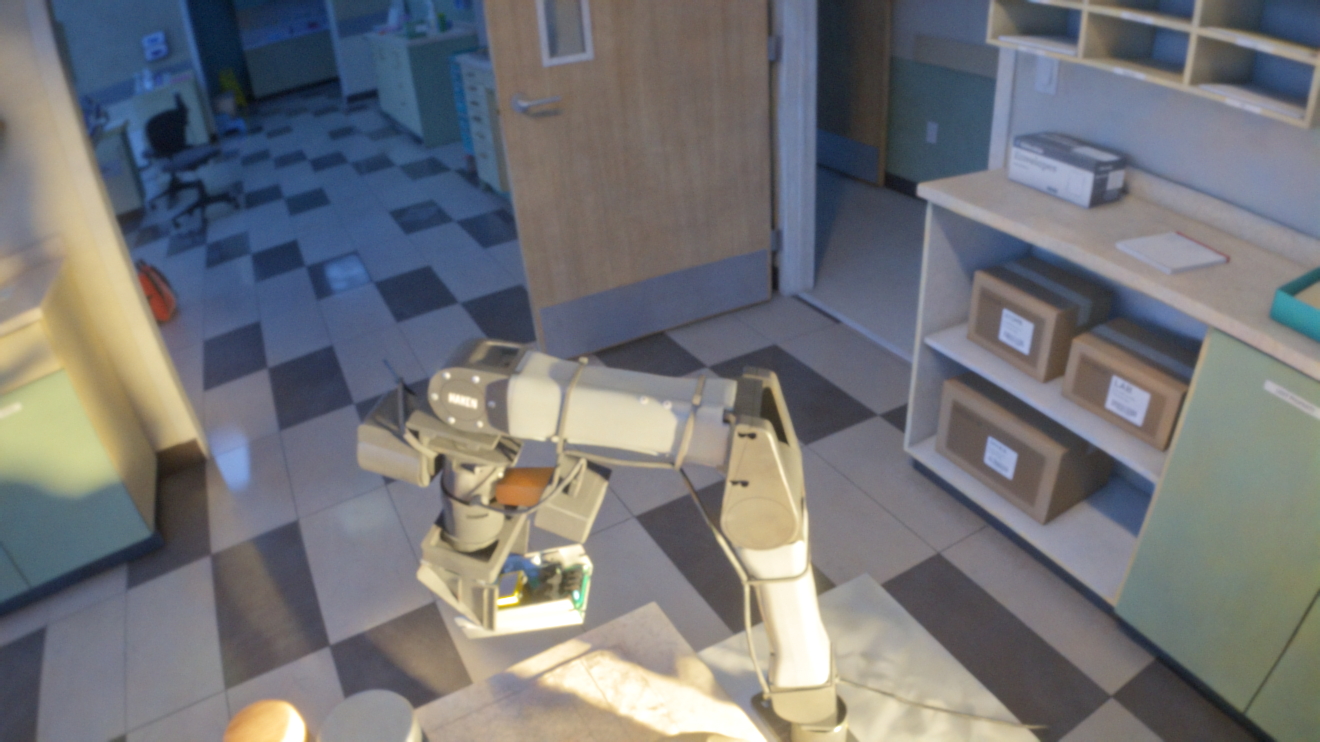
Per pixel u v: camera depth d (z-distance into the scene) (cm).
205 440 262.9
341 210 481.5
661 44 248.6
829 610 105.5
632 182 272.7
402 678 182.6
